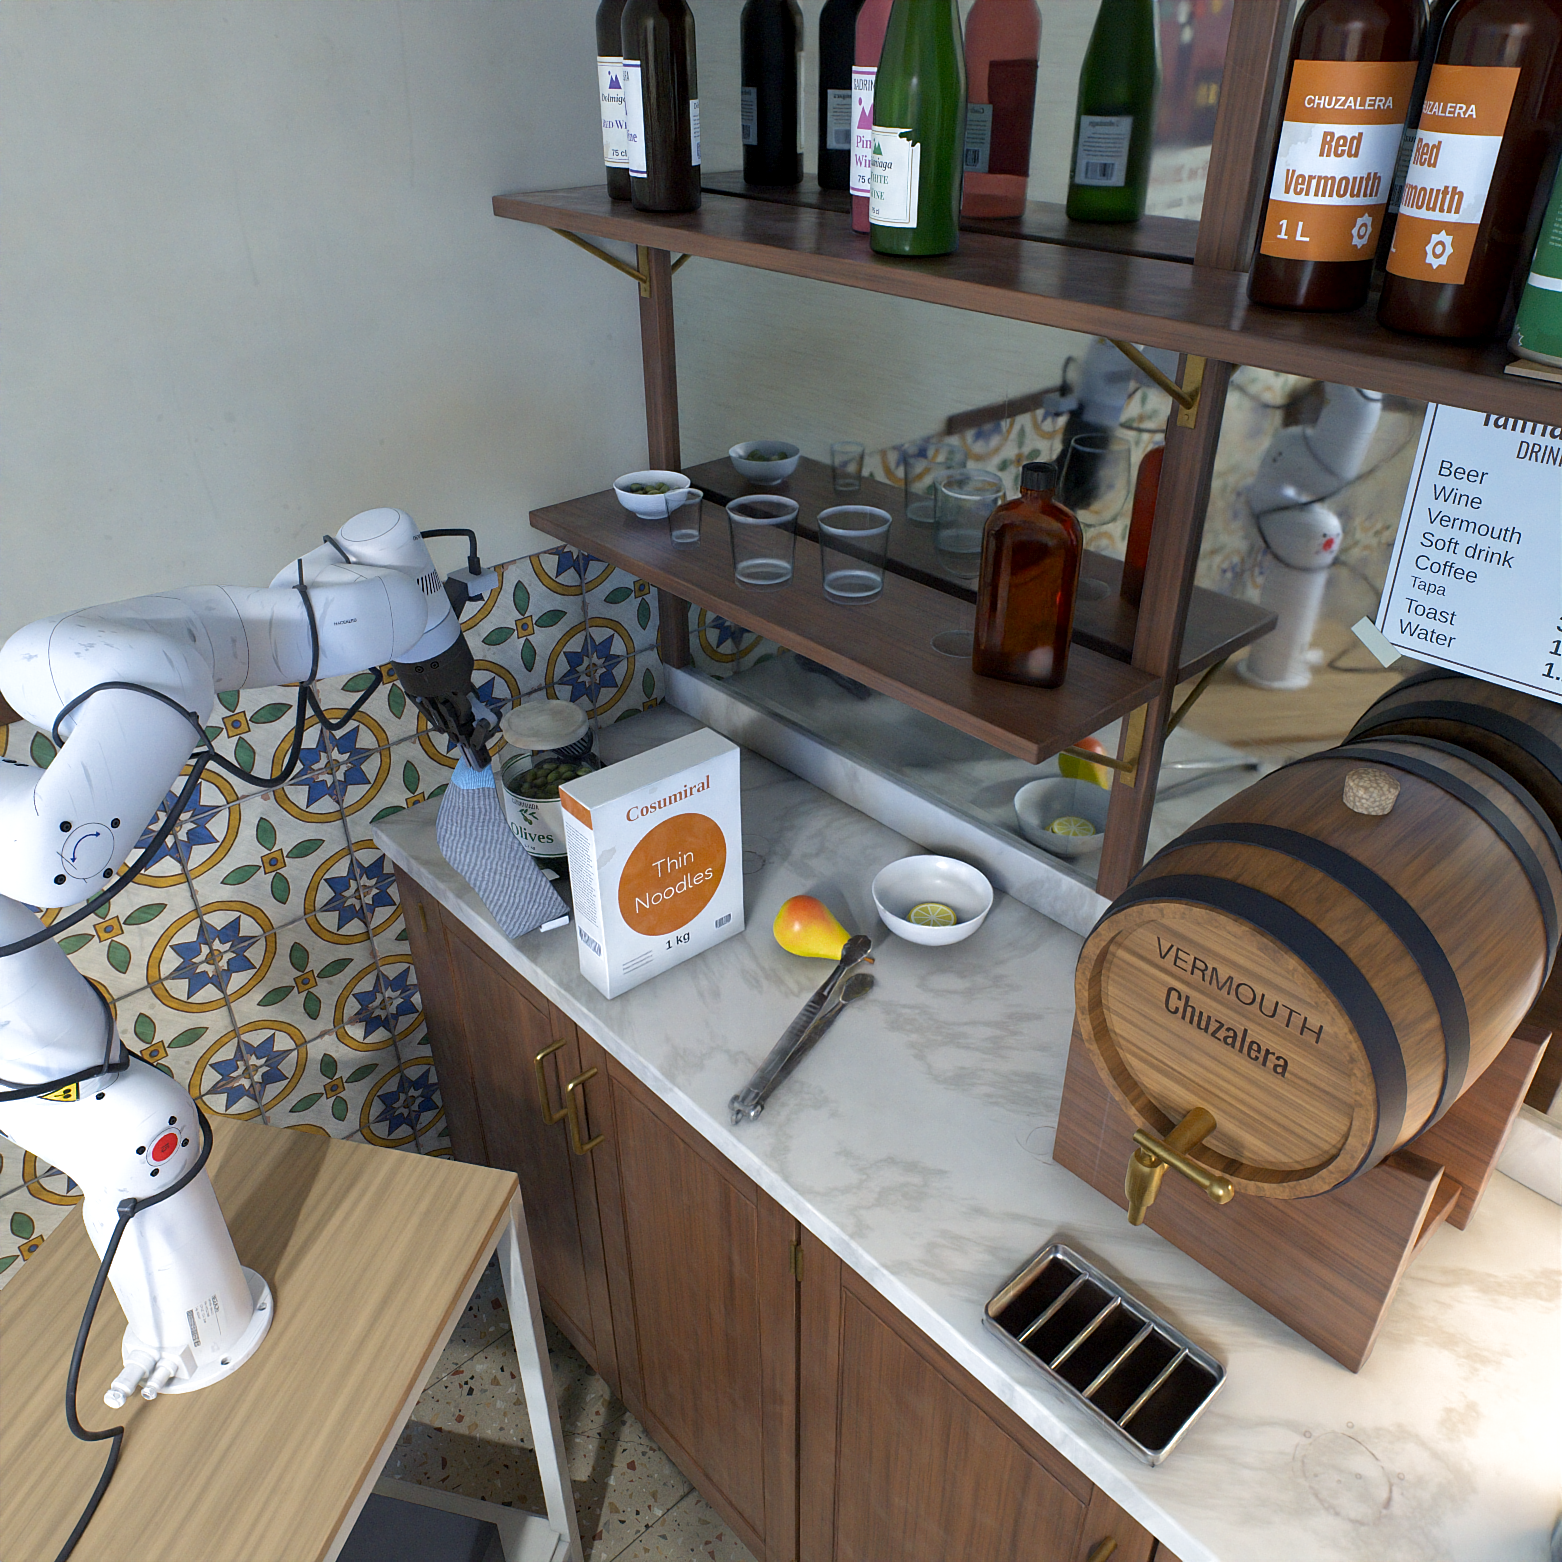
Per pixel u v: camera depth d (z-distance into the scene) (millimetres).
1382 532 1046
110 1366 1109
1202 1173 866
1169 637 1224
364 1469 1035
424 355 1472
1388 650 1077
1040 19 1106
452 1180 1283
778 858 1599
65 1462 1036
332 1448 1046
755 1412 1463
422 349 1468
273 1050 1707
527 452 1618
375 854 1697
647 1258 1541
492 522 1622
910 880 1510
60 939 1444
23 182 1146
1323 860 877
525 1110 1679
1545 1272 1078
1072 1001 1370
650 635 1885
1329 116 832
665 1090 1277
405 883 1706
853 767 1667
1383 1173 906
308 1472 1029
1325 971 819
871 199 1089
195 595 950
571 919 1493
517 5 1390
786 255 1139
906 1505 1256
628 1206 1525
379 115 1335
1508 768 1040
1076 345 1198
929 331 1323
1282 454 1086
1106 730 1341
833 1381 1272
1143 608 1233
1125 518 1227
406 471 1513
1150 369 1045
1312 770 998
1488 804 959
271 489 1410
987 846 1528
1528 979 920
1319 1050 856
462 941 1619
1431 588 1032
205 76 1212
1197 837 948
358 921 1721
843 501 1514
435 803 1710
